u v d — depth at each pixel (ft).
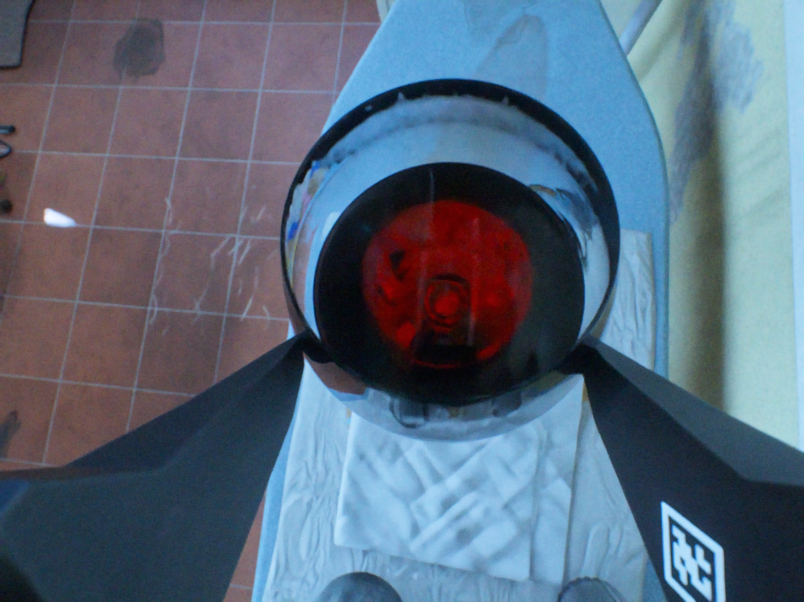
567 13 1.669
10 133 5.279
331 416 1.517
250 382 0.330
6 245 5.046
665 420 0.281
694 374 1.727
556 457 1.421
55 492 0.183
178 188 4.945
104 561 0.209
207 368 4.587
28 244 5.019
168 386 4.598
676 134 2.039
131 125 5.132
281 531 1.474
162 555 0.246
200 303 4.707
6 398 4.753
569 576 1.370
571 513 1.397
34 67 5.394
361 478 1.456
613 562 1.364
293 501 1.485
